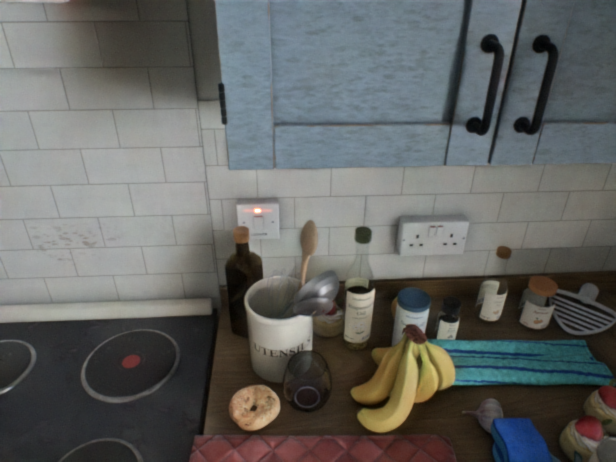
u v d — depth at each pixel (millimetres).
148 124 906
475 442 843
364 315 970
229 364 989
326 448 809
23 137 900
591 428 798
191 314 1120
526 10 549
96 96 871
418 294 978
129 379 951
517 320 1116
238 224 1008
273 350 900
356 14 546
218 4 521
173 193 986
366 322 984
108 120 896
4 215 982
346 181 1003
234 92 573
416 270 1142
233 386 941
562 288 1197
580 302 1174
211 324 1101
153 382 946
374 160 635
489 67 581
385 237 1085
